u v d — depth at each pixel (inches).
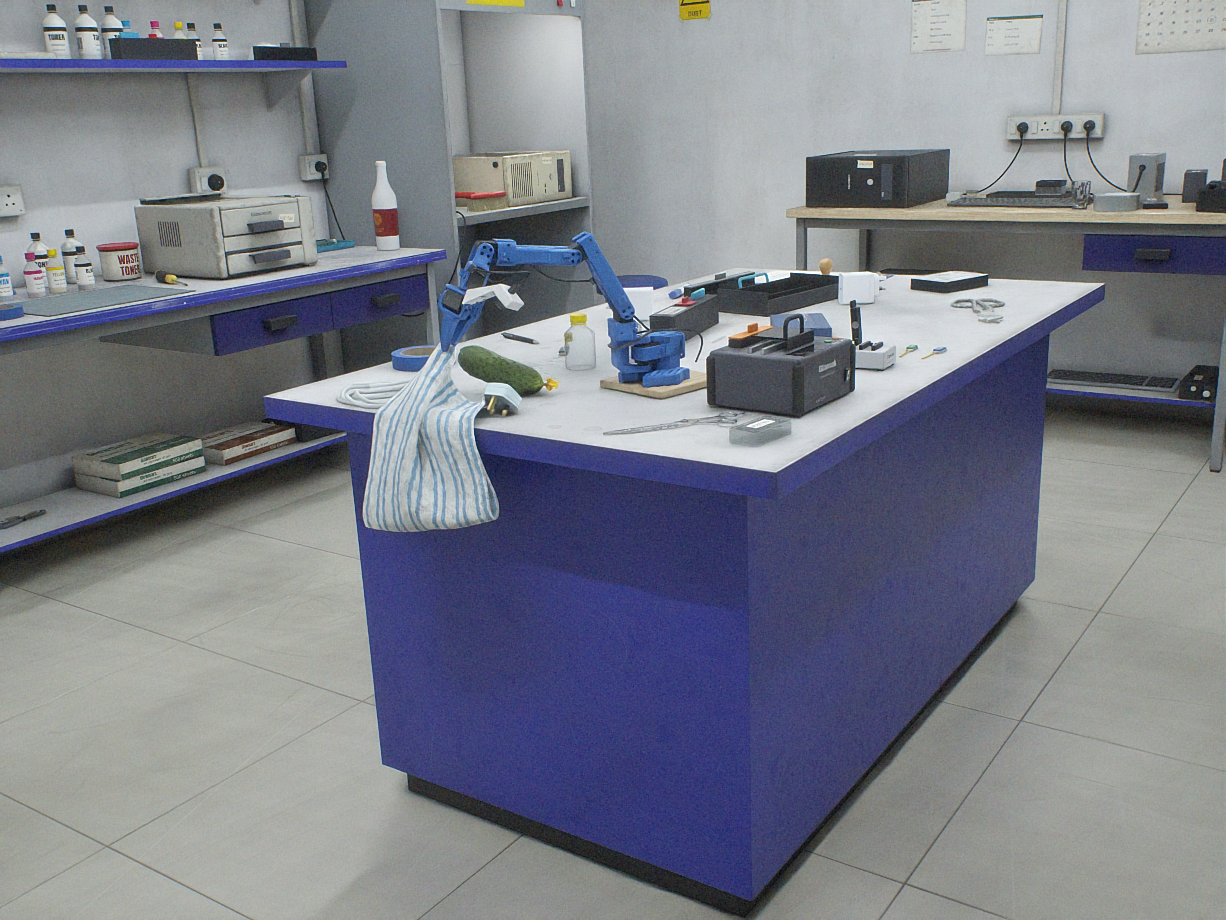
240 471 147.36
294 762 92.58
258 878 78.80
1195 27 160.43
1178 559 124.04
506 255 70.31
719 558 65.59
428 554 78.64
